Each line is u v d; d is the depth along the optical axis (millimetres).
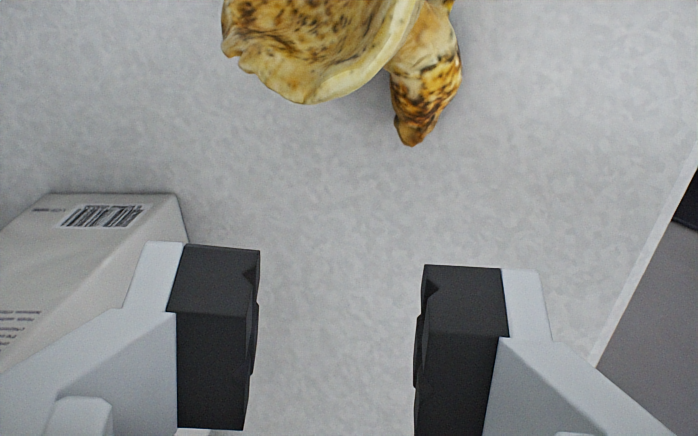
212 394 138
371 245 296
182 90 293
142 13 286
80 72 302
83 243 293
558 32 249
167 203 306
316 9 239
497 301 138
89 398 115
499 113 264
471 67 261
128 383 127
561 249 276
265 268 312
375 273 300
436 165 277
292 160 291
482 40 257
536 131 263
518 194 273
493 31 255
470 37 257
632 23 242
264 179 298
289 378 329
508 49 255
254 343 148
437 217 284
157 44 289
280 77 223
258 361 331
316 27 235
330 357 320
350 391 323
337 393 326
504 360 131
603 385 124
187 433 316
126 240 289
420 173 280
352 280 304
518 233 278
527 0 248
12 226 310
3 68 311
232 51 233
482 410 138
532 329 133
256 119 289
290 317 318
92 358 121
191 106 294
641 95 250
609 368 932
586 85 253
